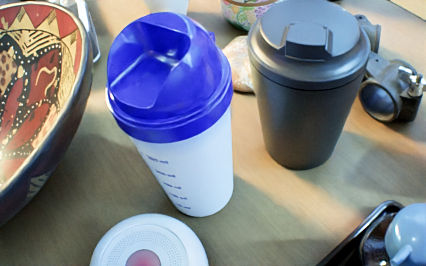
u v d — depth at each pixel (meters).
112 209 0.320
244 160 0.335
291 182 0.314
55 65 0.340
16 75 0.371
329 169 0.317
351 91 0.235
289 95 0.234
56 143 0.232
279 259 0.274
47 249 0.301
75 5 0.447
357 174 0.310
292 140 0.279
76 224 0.314
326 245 0.275
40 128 0.336
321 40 0.208
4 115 0.371
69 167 0.355
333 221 0.287
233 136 0.353
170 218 0.281
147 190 0.328
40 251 0.301
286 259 0.273
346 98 0.239
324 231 0.283
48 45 0.349
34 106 0.357
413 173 0.301
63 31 0.330
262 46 0.236
